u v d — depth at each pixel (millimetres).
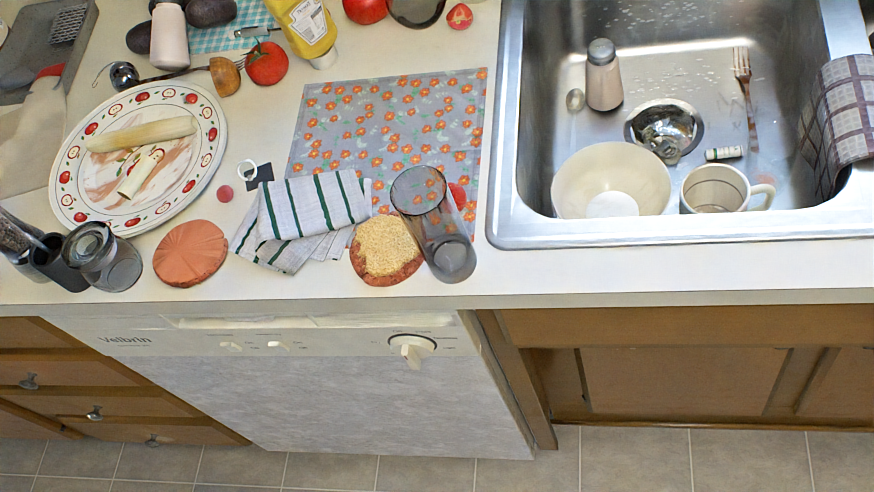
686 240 799
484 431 1353
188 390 1296
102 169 1054
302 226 910
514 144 916
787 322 860
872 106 810
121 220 982
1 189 1098
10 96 1158
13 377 1349
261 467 1775
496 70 984
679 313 865
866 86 824
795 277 756
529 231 851
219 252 922
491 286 832
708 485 1527
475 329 1010
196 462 1821
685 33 1132
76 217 1000
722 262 782
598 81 1071
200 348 1091
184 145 1039
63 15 1241
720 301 791
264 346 1059
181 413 1464
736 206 963
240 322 1010
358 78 1039
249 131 1039
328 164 974
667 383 1337
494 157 913
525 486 1611
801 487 1486
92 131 1080
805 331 876
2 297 995
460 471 1660
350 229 909
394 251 863
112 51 1199
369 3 1045
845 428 1503
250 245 928
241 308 927
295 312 940
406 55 1040
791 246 773
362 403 1270
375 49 1060
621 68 1158
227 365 1157
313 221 913
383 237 876
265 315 958
